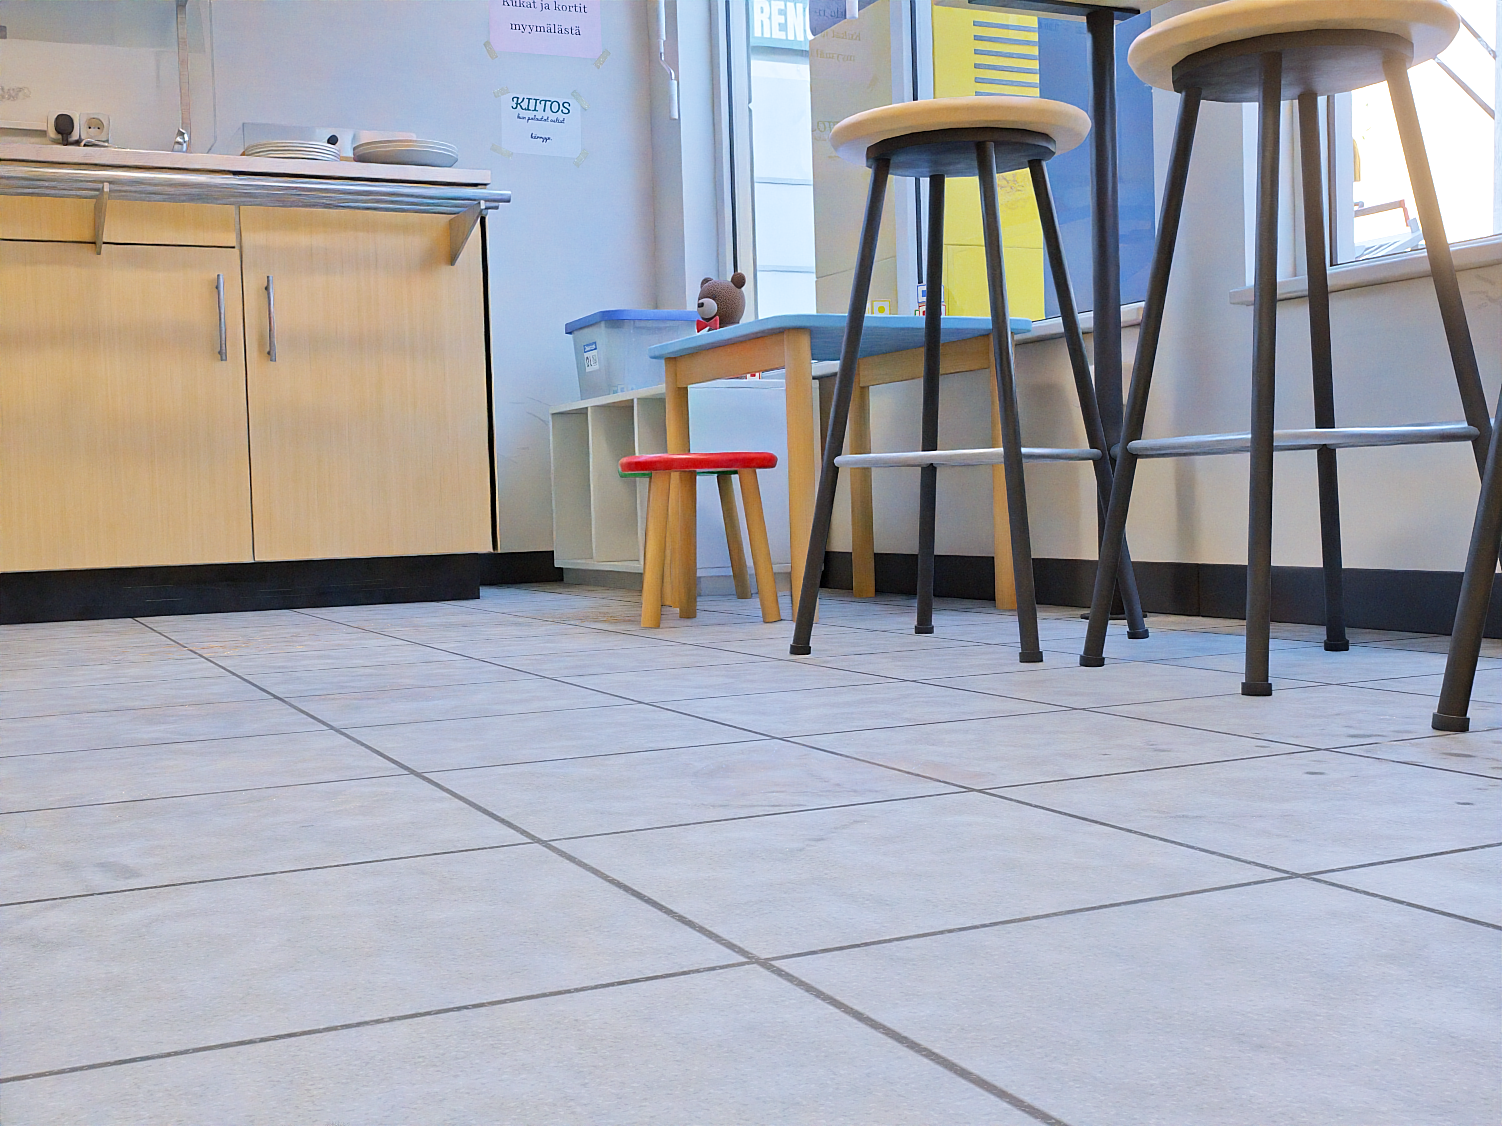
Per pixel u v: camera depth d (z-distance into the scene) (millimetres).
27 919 842
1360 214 5881
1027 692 1658
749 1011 654
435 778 1242
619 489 4029
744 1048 610
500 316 4287
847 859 922
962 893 836
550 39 4326
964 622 2573
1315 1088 553
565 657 2190
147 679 2066
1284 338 2372
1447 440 1675
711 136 4304
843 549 3582
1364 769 1159
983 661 1974
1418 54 1748
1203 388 2530
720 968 716
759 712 1567
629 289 4432
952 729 1416
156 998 697
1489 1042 592
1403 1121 522
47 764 1373
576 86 4359
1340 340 2277
